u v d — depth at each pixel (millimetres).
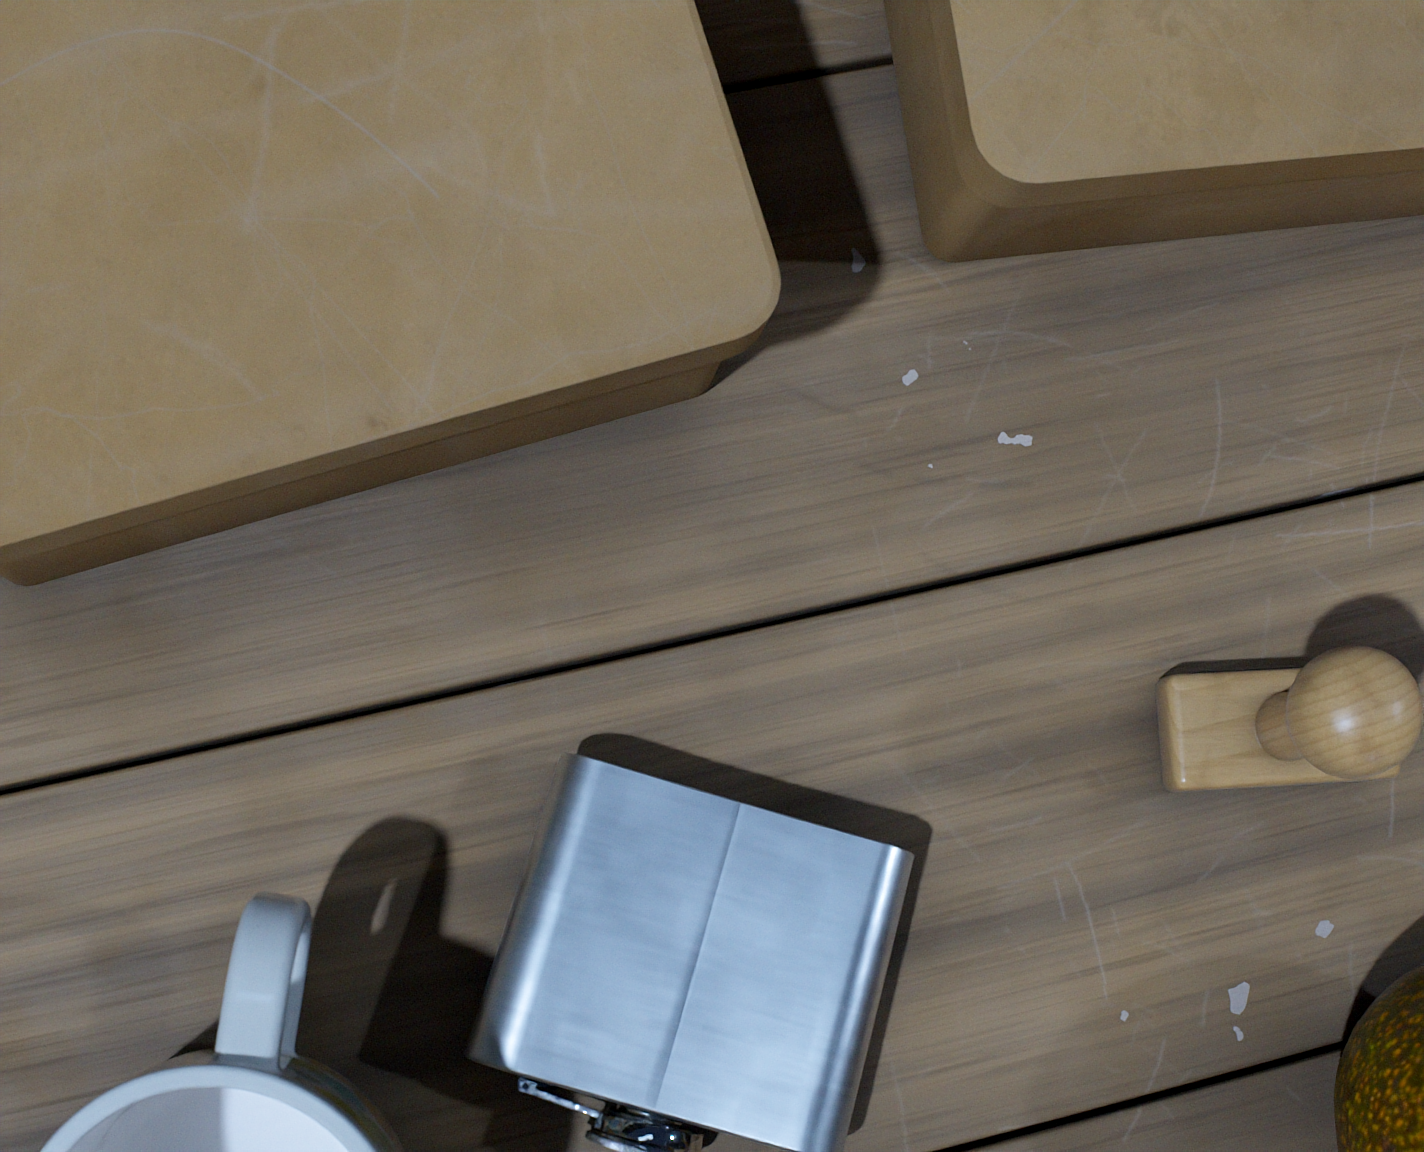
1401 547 591
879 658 571
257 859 547
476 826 554
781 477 575
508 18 490
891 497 578
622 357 482
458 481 566
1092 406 587
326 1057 542
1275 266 598
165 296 473
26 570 525
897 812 566
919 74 564
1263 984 571
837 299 583
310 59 484
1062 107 502
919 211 583
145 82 479
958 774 569
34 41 478
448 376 478
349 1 487
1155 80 505
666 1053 525
